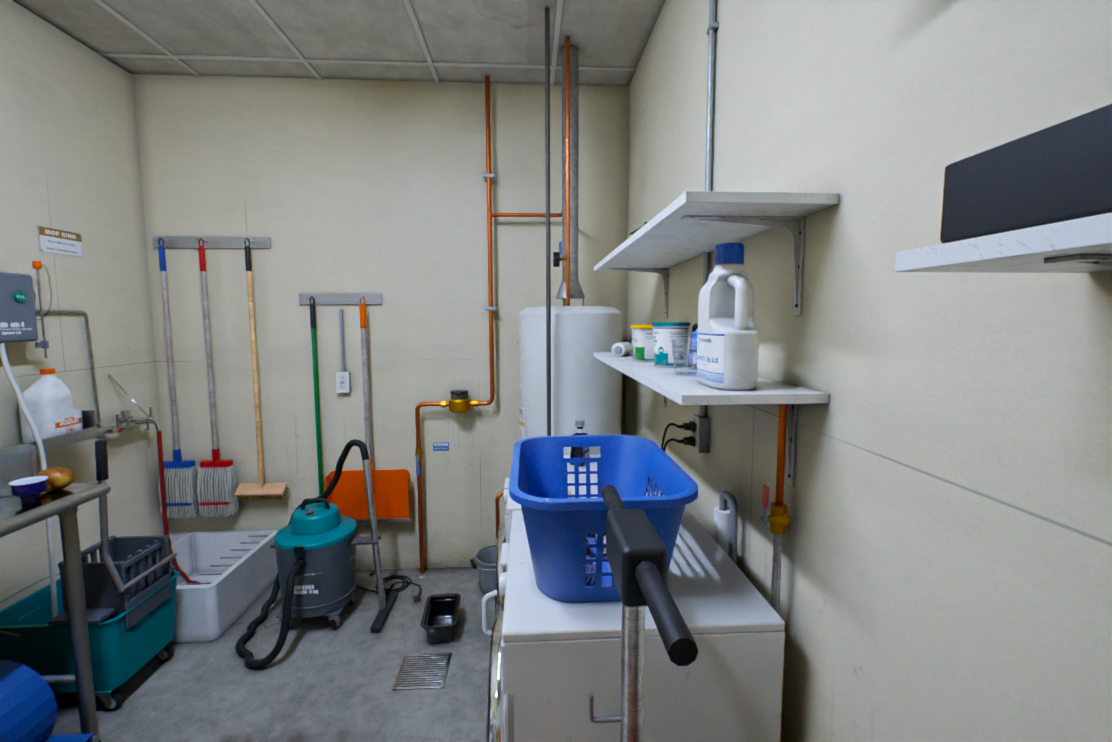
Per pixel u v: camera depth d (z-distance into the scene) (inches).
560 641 36.45
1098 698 18.85
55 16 80.15
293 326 105.20
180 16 80.24
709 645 37.17
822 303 36.34
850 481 33.33
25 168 77.51
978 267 17.04
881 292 30.26
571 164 90.61
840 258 34.20
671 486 44.87
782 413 39.24
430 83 102.28
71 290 85.15
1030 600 21.39
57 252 82.59
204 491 103.41
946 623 25.72
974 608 24.09
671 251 57.66
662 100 78.71
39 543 79.24
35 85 79.20
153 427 103.47
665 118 77.09
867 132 31.38
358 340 106.28
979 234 15.61
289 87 100.74
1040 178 13.71
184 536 105.39
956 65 24.85
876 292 30.69
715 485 57.58
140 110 99.49
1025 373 21.52
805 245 38.50
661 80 79.20
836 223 34.61
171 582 79.66
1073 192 12.89
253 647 84.81
